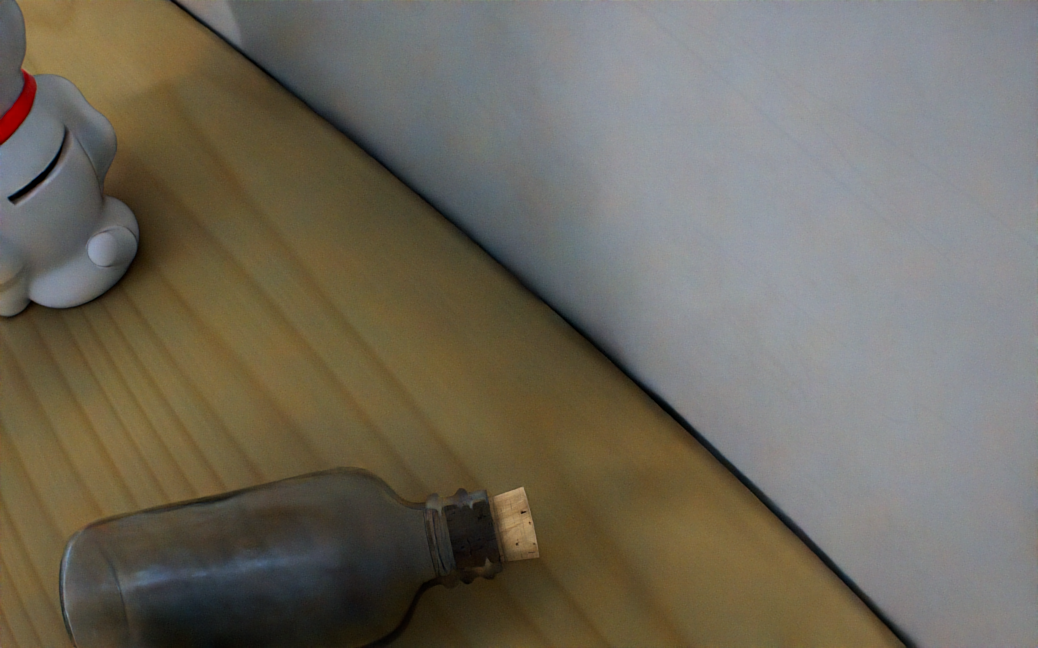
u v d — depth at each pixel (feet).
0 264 0.782
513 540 0.588
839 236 0.425
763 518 0.654
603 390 0.733
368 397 0.767
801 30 0.353
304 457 0.747
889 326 0.433
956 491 0.459
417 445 0.735
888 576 0.580
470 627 0.648
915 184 0.355
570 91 0.556
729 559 0.641
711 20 0.399
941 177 0.338
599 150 0.576
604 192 0.607
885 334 0.440
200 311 0.855
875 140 0.360
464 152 0.762
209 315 0.849
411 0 0.649
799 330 0.510
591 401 0.730
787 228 0.460
